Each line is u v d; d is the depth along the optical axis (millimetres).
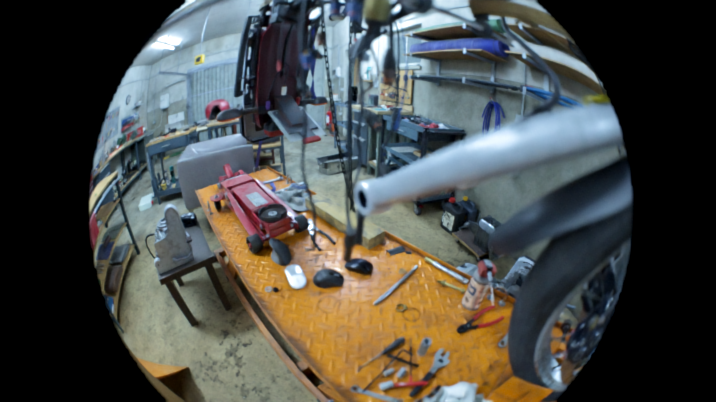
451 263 1708
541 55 879
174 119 4425
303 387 879
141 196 2571
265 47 784
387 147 2581
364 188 430
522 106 1373
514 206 1671
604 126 109
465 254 1799
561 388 221
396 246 983
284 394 827
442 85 2177
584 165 986
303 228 1020
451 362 521
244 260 859
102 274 659
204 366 844
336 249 954
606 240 161
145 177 3329
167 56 3364
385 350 556
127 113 2654
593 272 197
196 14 1807
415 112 2729
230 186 1116
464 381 460
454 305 703
